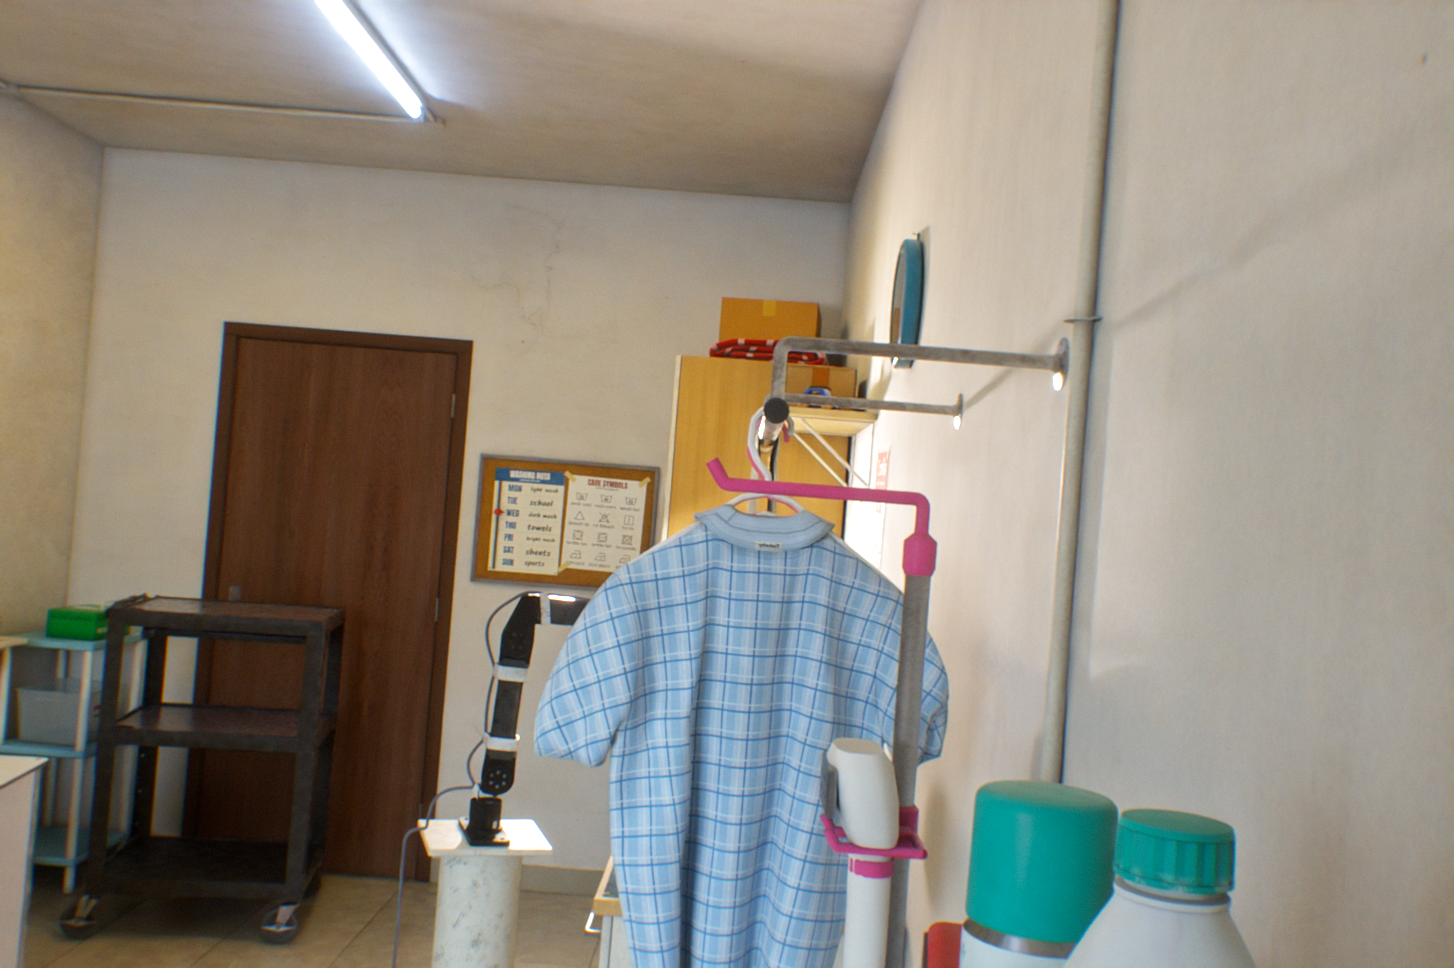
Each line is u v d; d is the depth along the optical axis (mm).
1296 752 791
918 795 2281
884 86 3888
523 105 4358
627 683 1537
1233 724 892
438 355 5370
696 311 5358
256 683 5359
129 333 5384
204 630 4811
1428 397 670
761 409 1604
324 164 5385
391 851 5343
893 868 1138
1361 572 727
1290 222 862
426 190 5378
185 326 5382
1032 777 1455
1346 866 719
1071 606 1327
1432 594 652
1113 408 1245
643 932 1545
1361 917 698
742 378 4330
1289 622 815
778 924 1580
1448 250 662
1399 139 723
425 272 5373
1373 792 695
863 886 1129
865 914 1128
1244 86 967
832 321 5350
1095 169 1330
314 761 4515
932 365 2525
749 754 1577
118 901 4815
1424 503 666
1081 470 1329
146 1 3670
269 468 5371
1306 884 765
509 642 2607
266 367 5378
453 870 2576
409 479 5364
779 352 1459
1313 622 782
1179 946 412
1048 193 1607
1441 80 683
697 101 4168
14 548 4955
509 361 5364
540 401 5360
